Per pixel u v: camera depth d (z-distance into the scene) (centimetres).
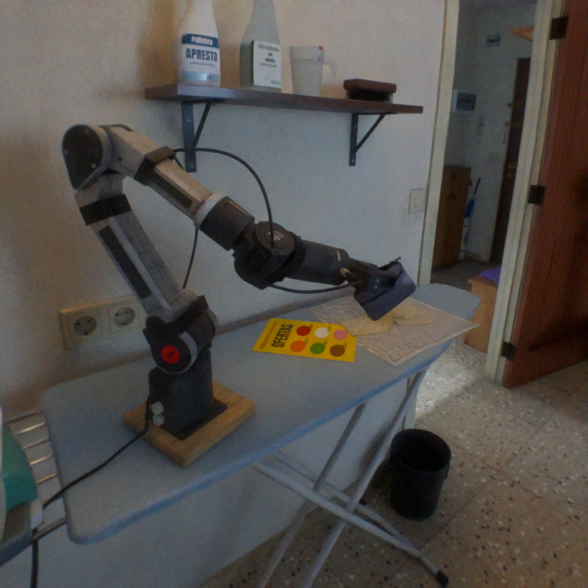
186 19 66.5
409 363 79.5
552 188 187.1
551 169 183.5
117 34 68.6
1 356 68.3
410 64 116.1
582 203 199.9
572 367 236.2
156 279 55.7
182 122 79.3
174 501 49.9
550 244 197.7
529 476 158.1
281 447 61.1
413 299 109.5
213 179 86.0
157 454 55.6
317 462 131.3
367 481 97.9
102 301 77.1
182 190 50.8
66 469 51.9
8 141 62.4
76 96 67.0
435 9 117.6
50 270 70.6
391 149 119.3
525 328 206.3
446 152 409.0
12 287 67.3
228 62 82.3
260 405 66.4
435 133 129.2
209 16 68.1
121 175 56.5
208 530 108.2
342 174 109.2
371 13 102.8
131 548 93.9
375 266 67.0
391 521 139.5
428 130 128.2
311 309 101.4
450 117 399.7
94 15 65.6
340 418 133.6
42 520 44.9
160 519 97.3
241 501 113.6
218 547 112.2
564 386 217.8
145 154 50.0
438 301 109.0
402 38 111.7
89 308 75.4
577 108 182.0
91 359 78.6
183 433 57.4
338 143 105.7
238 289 96.4
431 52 120.6
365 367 77.6
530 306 203.2
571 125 183.5
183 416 57.4
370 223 121.0
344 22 98.2
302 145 98.5
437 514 142.0
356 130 108.0
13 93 61.3
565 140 182.7
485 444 176.4
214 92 65.6
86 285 75.0
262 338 86.9
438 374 228.5
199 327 58.2
